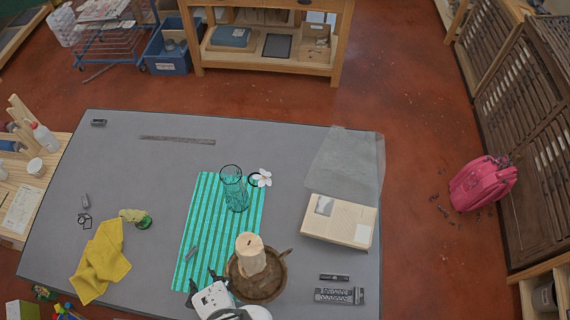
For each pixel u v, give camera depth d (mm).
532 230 1610
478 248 1915
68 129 2306
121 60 2547
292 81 2629
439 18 3328
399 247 1918
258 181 1102
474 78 2546
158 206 1050
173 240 991
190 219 1031
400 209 2055
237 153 1175
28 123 1103
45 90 2544
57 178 1084
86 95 2506
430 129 2424
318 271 960
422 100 2588
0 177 1082
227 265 923
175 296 897
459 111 2549
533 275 1545
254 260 664
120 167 1124
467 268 1844
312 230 965
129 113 1262
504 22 2080
